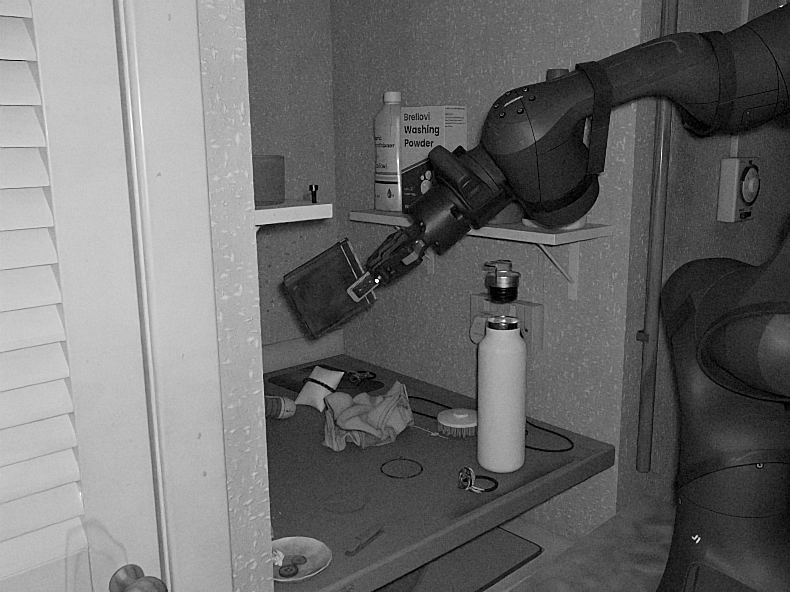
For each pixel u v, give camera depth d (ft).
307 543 3.075
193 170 2.124
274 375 5.325
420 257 3.040
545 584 2.952
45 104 1.897
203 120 2.125
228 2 2.212
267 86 5.112
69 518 2.102
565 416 4.318
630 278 3.904
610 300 3.983
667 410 4.382
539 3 4.044
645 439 4.083
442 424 4.245
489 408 3.687
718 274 2.565
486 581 3.952
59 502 2.099
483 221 3.170
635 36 3.662
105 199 2.031
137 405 2.177
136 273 2.143
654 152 3.803
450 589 3.887
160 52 2.013
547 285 4.278
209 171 2.250
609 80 2.666
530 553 4.209
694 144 4.143
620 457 4.102
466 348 4.834
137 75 1.983
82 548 2.138
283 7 5.105
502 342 3.624
